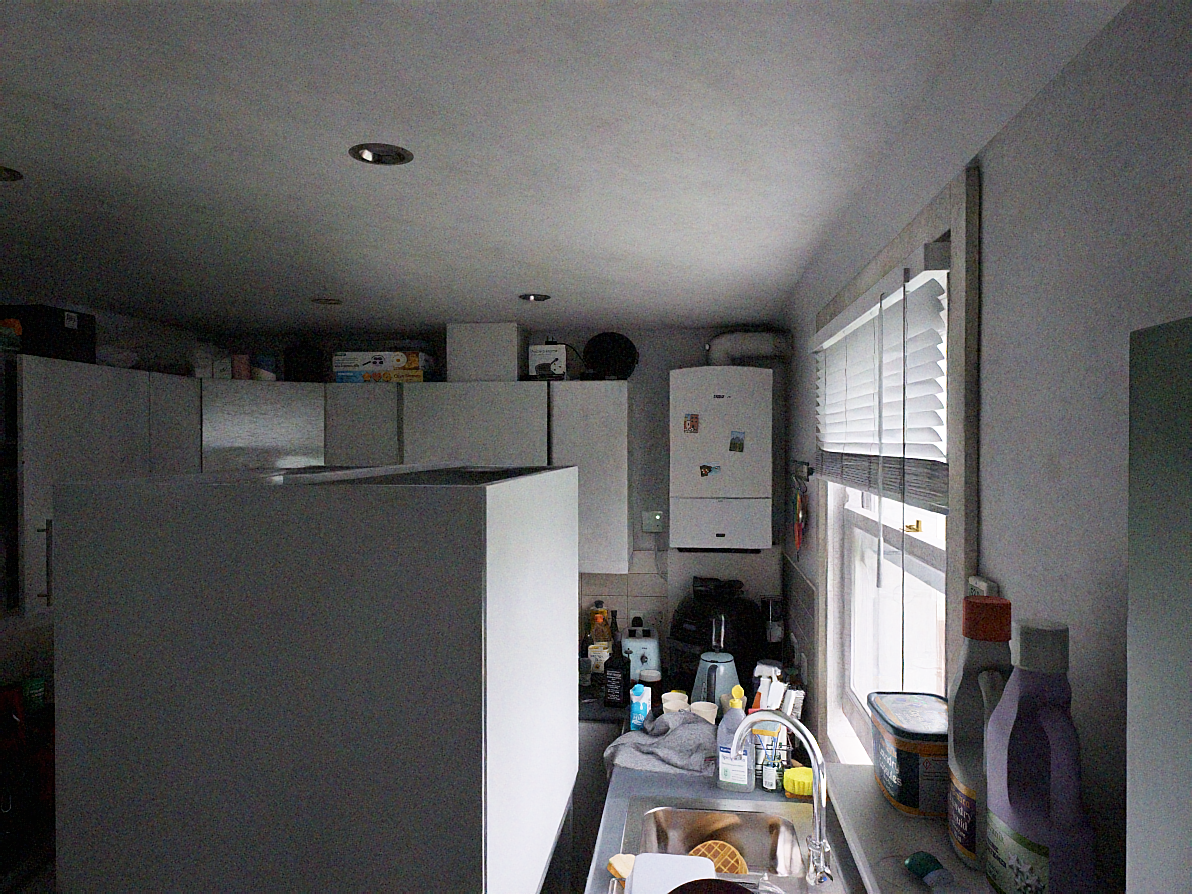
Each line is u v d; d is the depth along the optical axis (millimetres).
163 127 1277
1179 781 384
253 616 1426
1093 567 838
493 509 1425
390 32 980
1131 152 766
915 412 1371
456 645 1382
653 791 2316
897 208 1587
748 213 1764
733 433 3227
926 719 1001
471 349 3409
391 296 2782
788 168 1472
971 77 1082
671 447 3258
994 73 1044
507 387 3333
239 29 972
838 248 2047
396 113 1223
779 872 2151
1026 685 761
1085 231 855
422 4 917
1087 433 850
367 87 1133
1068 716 774
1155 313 727
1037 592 972
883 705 1054
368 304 2946
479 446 3350
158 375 2879
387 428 3394
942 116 1210
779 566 3405
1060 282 912
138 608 1452
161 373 2895
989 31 973
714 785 2356
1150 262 735
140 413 2779
